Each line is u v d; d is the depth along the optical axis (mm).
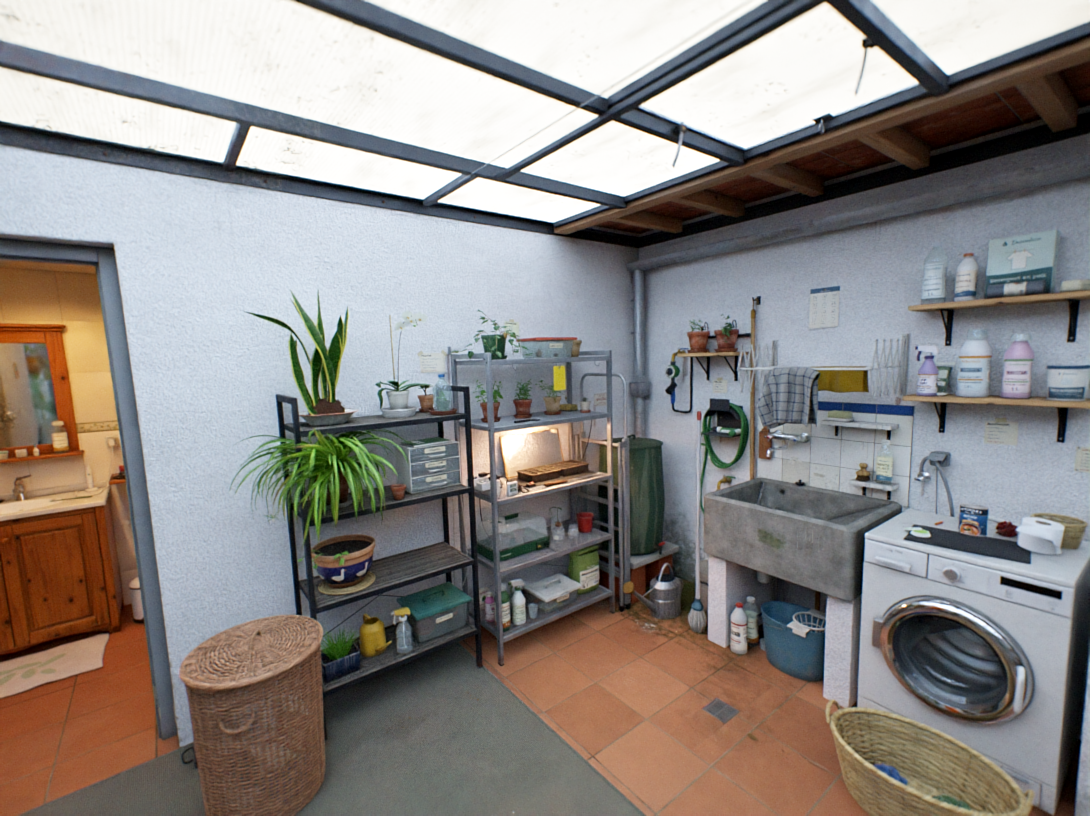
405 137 1884
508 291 3012
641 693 2429
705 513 2727
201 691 1680
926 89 1573
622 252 3566
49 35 1280
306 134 1718
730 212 2883
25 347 3110
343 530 2534
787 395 2480
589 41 1344
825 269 2677
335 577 2226
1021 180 1976
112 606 3119
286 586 2393
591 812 1808
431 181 2352
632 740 2139
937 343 2333
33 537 2885
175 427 2083
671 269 3453
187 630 2169
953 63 1520
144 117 1697
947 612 1886
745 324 3064
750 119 1844
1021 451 2146
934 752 1876
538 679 2555
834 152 2253
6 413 3085
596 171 2285
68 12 1200
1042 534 1848
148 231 1983
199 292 2096
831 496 2714
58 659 2873
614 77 1520
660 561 3427
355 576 2265
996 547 1931
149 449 2039
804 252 2753
